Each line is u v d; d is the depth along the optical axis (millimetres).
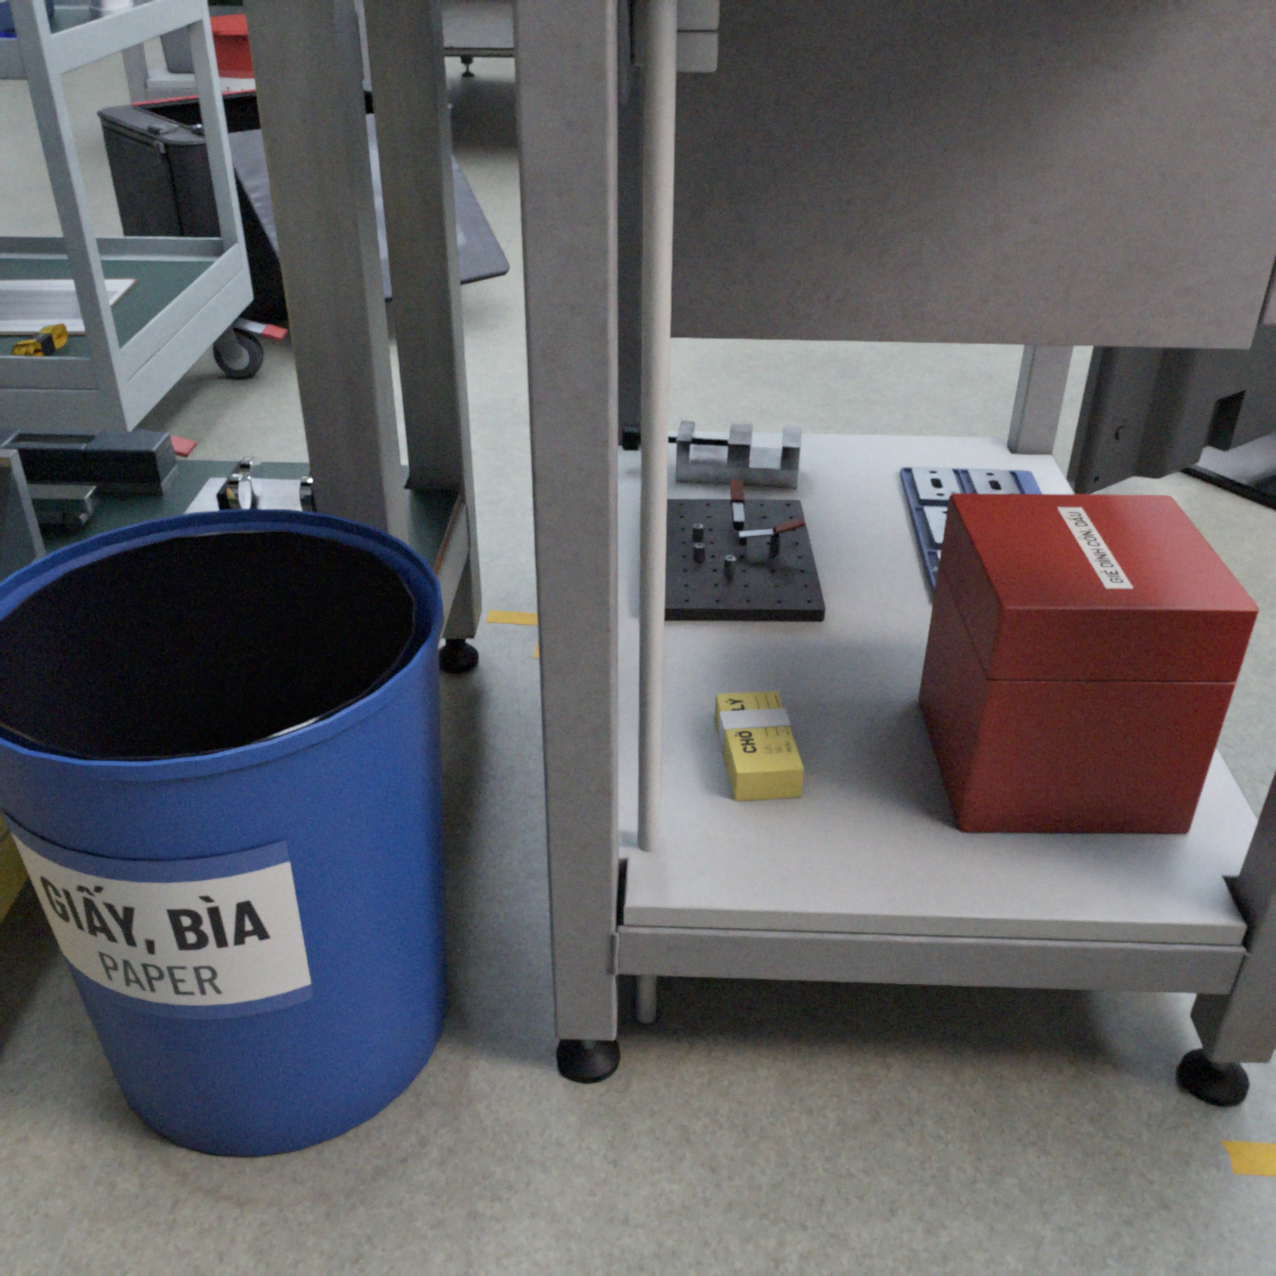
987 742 782
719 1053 871
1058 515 829
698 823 829
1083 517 825
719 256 809
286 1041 743
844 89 753
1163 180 773
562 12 503
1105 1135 818
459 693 1229
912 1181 789
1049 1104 837
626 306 1258
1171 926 758
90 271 1383
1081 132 760
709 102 760
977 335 829
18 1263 741
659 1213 770
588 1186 785
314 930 705
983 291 814
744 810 840
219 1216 767
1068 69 742
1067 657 749
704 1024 892
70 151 1325
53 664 775
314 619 847
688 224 799
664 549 694
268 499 1097
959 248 800
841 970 784
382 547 806
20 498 976
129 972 702
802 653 1000
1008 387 1907
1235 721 1197
